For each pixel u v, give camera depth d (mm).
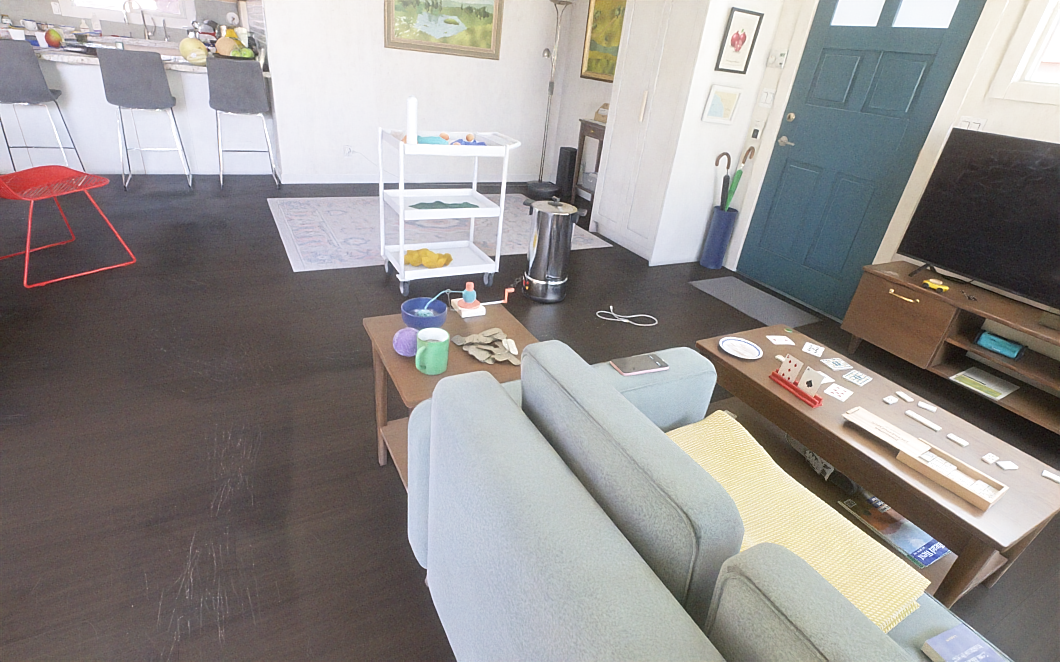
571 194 5253
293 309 2725
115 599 1307
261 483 1684
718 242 3924
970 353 2786
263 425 1924
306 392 2124
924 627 994
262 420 1948
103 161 4404
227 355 2293
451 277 3321
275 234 3646
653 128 3700
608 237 4416
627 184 4010
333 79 4623
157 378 2098
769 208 3702
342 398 2116
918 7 2789
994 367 2704
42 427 1794
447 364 1377
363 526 1581
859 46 3050
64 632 1227
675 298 3422
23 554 1384
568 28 5415
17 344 2195
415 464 1156
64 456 1693
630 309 3191
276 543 1497
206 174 4790
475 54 5039
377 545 1528
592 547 682
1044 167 2293
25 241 3096
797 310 3459
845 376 1824
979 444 1559
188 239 3396
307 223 3905
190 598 1330
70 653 1189
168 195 4140
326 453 1834
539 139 5830
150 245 3245
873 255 3142
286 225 3816
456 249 3394
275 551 1474
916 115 2850
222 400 2023
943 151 2605
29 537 1429
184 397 2014
